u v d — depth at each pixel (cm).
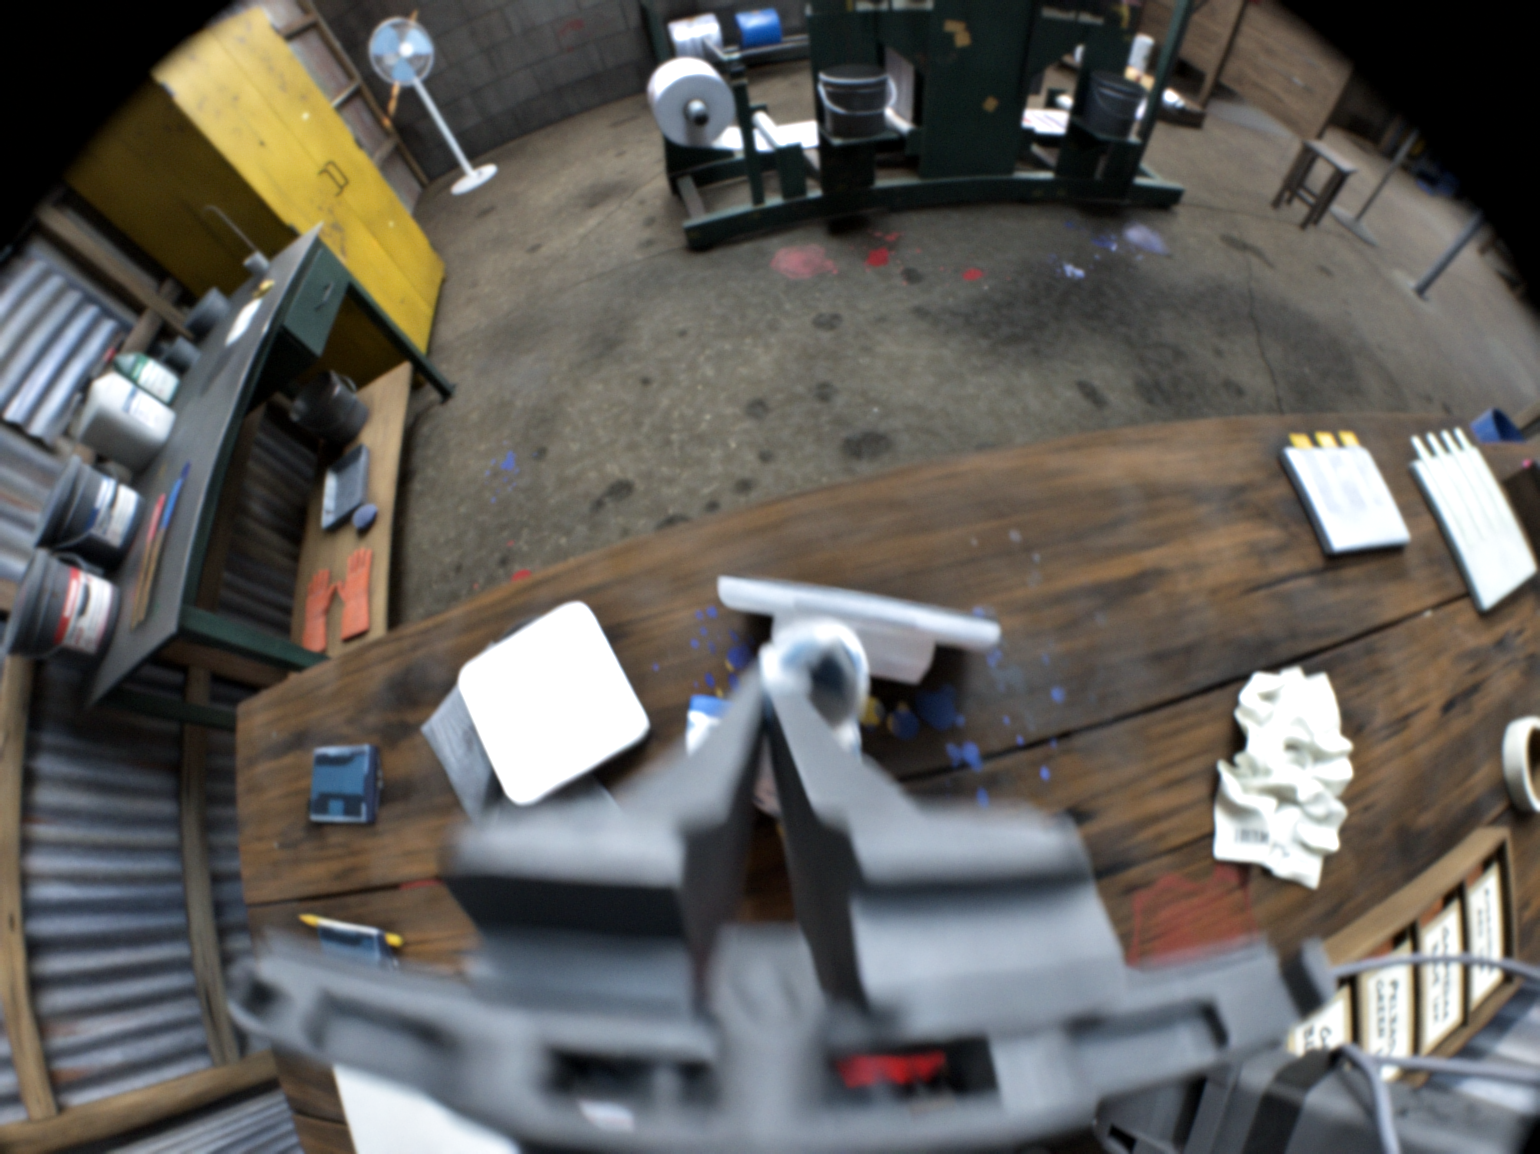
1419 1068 8.0
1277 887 25.2
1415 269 112.9
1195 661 29.1
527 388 155.3
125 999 60.7
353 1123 29.7
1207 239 131.9
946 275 140.6
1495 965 8.4
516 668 32.2
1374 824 24.1
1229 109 156.1
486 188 207.5
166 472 69.2
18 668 48.6
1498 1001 14.9
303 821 37.1
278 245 89.0
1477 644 23.6
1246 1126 11.0
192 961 80.8
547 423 149.8
